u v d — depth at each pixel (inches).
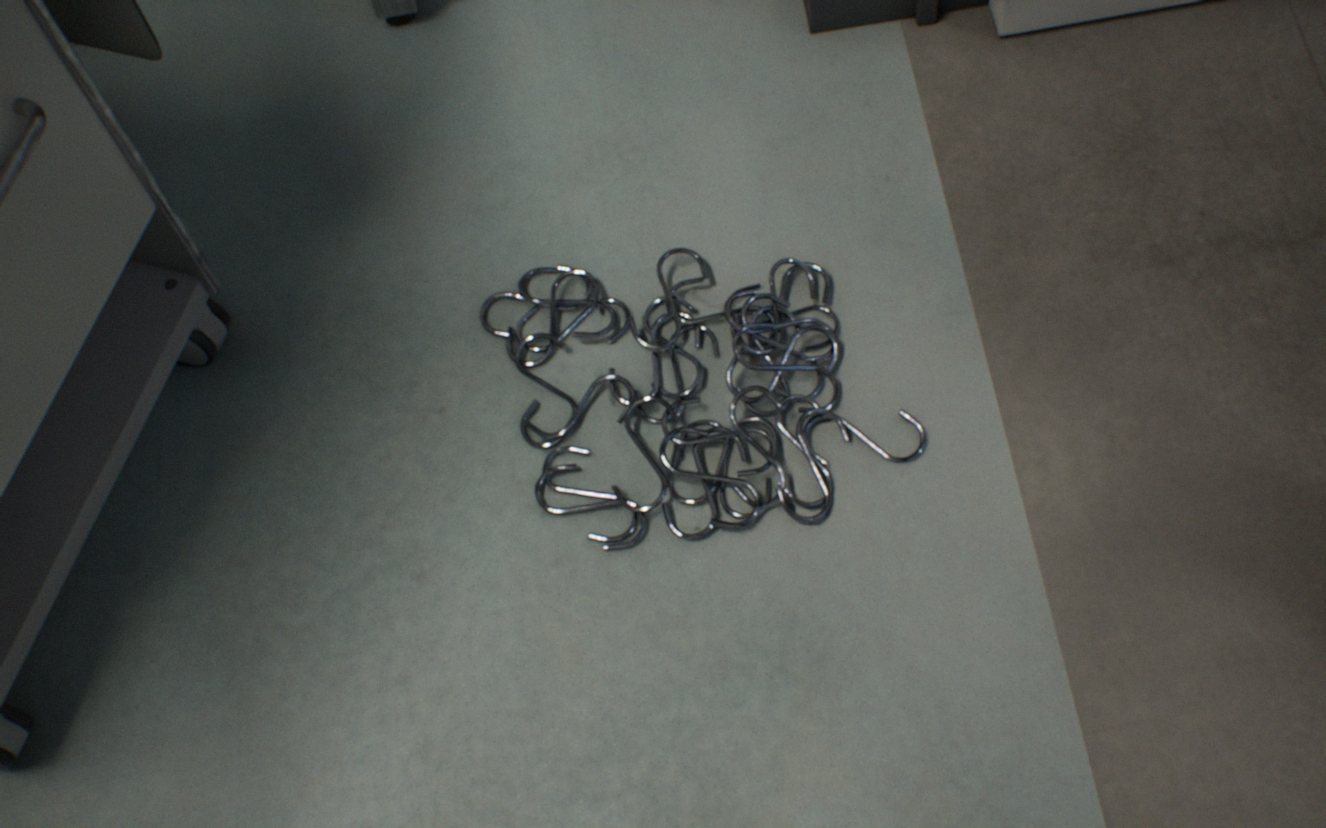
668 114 62.17
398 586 54.42
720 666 52.27
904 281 58.05
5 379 46.19
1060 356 56.21
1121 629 51.72
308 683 53.16
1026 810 49.45
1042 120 60.64
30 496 51.94
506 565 54.44
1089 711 50.64
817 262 58.70
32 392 47.56
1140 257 57.69
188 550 55.65
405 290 59.61
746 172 60.69
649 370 57.29
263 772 51.95
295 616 54.25
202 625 54.38
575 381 57.34
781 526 54.25
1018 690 51.12
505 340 58.32
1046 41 62.24
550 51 64.01
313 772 51.82
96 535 56.20
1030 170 59.70
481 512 55.38
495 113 62.87
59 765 52.61
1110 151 59.78
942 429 55.34
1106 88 61.04
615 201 60.60
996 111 60.99
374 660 53.33
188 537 55.87
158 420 58.03
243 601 54.64
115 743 52.79
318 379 58.24
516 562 54.46
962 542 53.47
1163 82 60.95
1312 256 57.14
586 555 54.36
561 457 56.06
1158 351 55.98
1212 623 51.57
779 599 53.11
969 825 49.39
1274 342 55.77
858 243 58.91
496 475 55.96
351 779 51.61
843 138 61.01
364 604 54.23
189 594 54.92
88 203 47.96
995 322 57.01
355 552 55.11
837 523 54.13
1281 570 52.15
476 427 56.85
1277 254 57.29
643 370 57.31
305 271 60.34
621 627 53.13
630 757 51.19
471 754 51.65
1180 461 54.11
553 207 60.70
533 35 64.43
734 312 57.39
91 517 52.19
